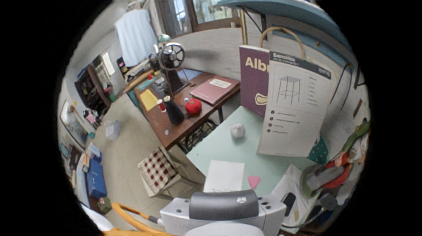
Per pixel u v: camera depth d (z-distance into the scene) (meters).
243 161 0.309
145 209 0.691
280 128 0.255
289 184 0.221
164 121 0.419
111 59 2.121
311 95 0.182
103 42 1.236
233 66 0.504
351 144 0.051
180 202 0.099
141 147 1.278
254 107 0.405
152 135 1.394
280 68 0.190
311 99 0.186
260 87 0.322
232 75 0.554
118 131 1.571
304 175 0.206
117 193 0.763
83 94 1.358
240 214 0.066
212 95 0.454
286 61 0.176
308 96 0.187
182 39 0.600
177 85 0.541
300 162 0.254
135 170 1.039
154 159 0.635
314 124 0.207
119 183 0.883
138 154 1.204
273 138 0.276
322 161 0.216
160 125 0.408
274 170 0.267
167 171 0.552
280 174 0.252
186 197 0.821
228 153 0.335
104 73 2.117
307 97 0.190
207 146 0.363
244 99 0.423
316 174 0.158
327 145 0.243
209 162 0.325
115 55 2.180
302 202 0.160
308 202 0.148
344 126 0.160
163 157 0.641
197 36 0.499
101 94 2.122
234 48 0.416
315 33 0.103
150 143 1.305
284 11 0.092
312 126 0.212
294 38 0.184
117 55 2.263
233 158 0.321
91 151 0.878
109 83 2.589
